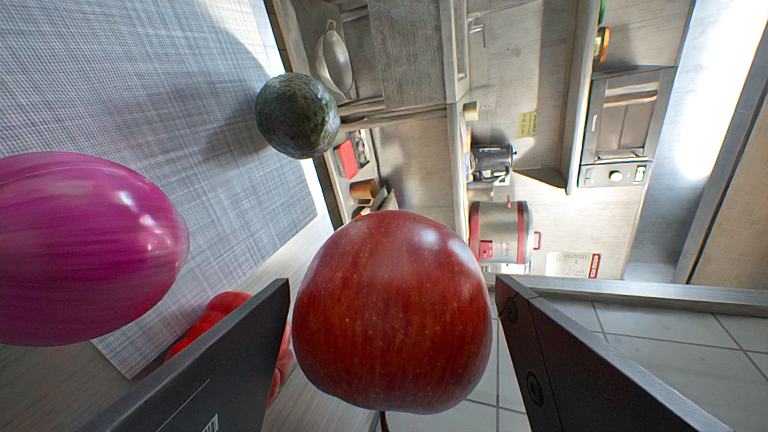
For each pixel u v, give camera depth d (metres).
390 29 1.034
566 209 1.700
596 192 1.599
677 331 0.270
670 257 2.263
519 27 1.360
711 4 1.558
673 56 1.232
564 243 1.807
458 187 1.236
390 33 1.040
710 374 0.232
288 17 1.191
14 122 0.122
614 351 0.051
